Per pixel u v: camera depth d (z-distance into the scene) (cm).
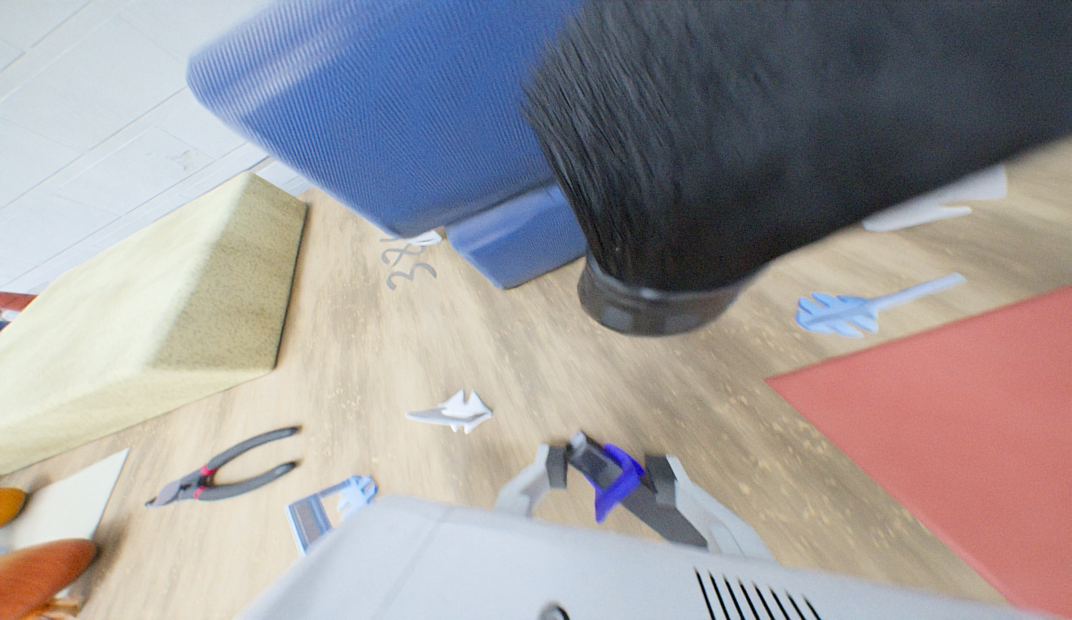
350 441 17.1
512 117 7.9
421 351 18.9
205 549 16.6
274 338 24.4
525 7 5.8
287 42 5.5
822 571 8.7
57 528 22.1
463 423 11.9
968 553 8.0
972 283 11.0
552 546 6.6
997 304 10.5
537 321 17.0
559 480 10.6
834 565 8.6
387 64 6.1
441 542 7.0
